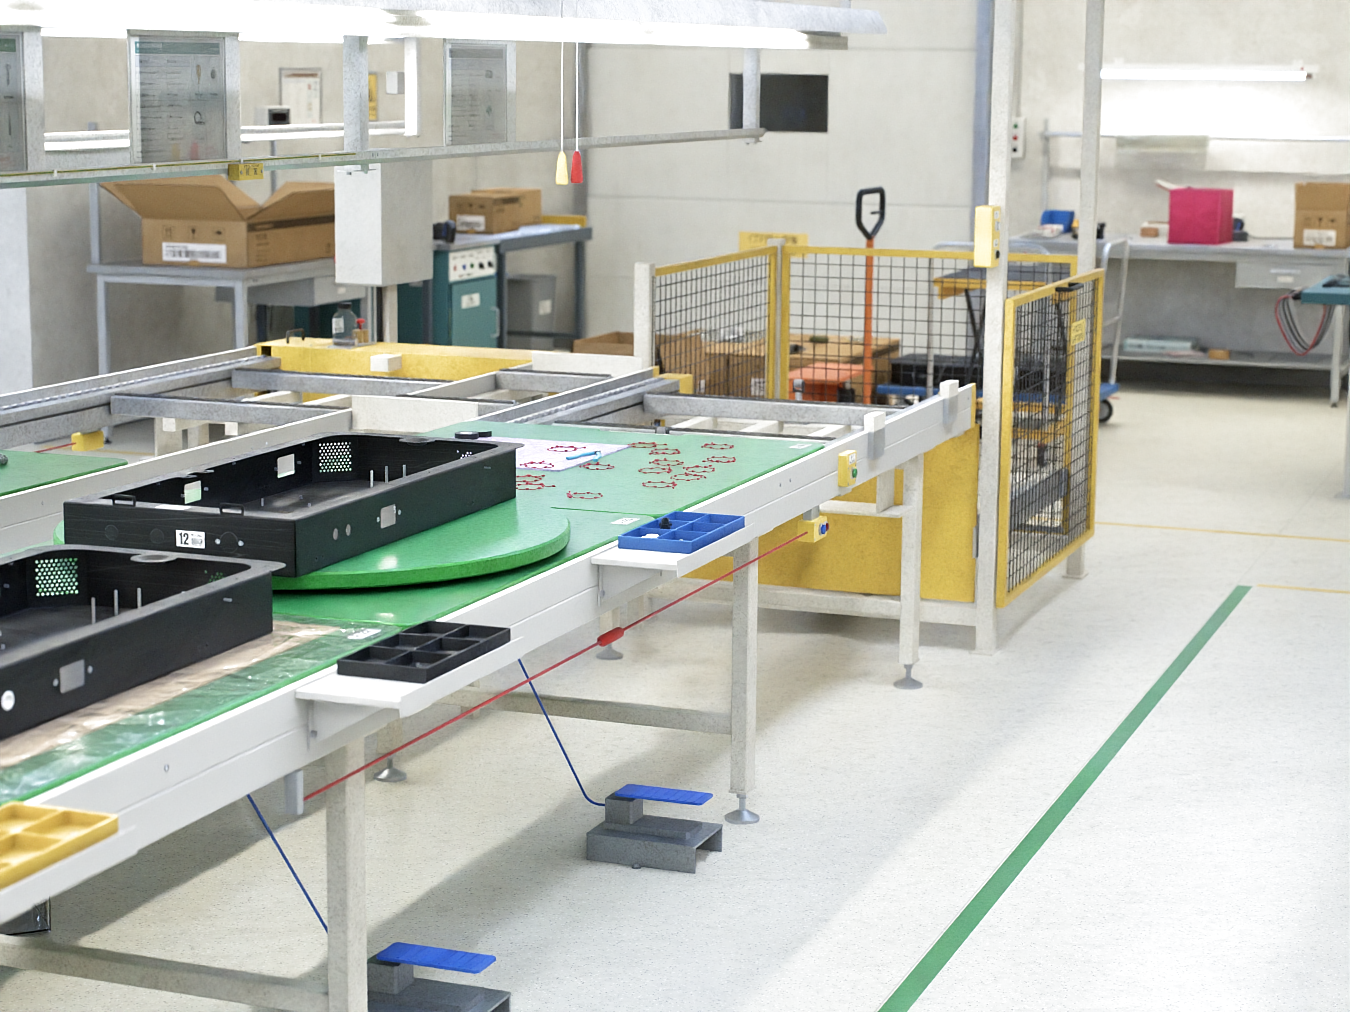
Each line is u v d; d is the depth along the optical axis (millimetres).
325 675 3795
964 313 14319
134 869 5410
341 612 4187
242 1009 4617
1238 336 13961
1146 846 5639
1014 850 5600
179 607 3750
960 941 5013
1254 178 13800
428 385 7584
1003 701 6919
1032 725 6669
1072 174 14148
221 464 4799
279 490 5080
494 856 5523
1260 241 13526
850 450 6200
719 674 7195
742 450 5994
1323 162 13658
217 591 3849
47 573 4168
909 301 14422
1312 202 12945
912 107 14290
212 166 4743
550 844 5612
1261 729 6650
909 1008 4653
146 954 4896
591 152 15018
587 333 15156
